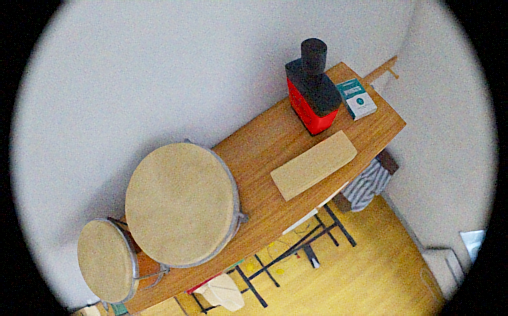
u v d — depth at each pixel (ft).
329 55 1.685
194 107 1.302
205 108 1.371
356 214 6.106
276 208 1.524
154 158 1.209
